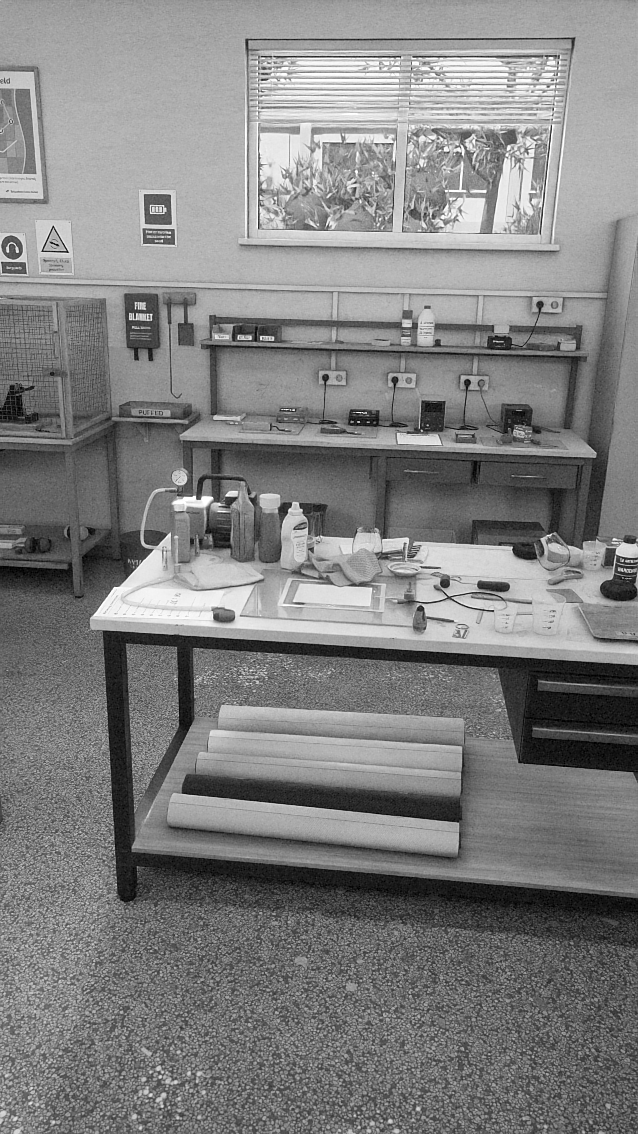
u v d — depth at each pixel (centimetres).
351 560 248.5
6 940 228.6
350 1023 205.9
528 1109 186.3
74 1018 205.6
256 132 453.3
